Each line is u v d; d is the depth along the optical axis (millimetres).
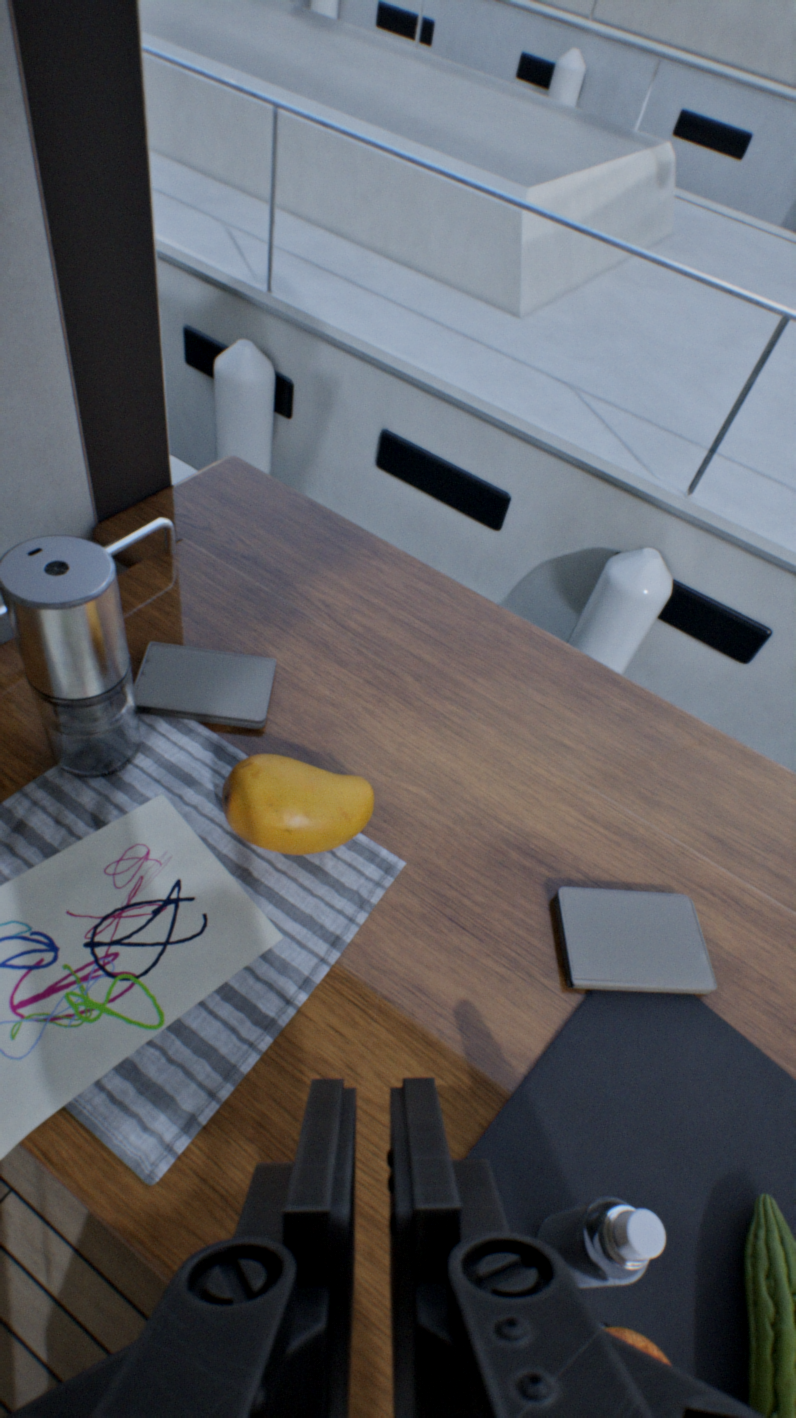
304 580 840
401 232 3240
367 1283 402
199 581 723
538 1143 459
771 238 4674
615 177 3564
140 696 607
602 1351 64
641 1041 511
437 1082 473
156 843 540
